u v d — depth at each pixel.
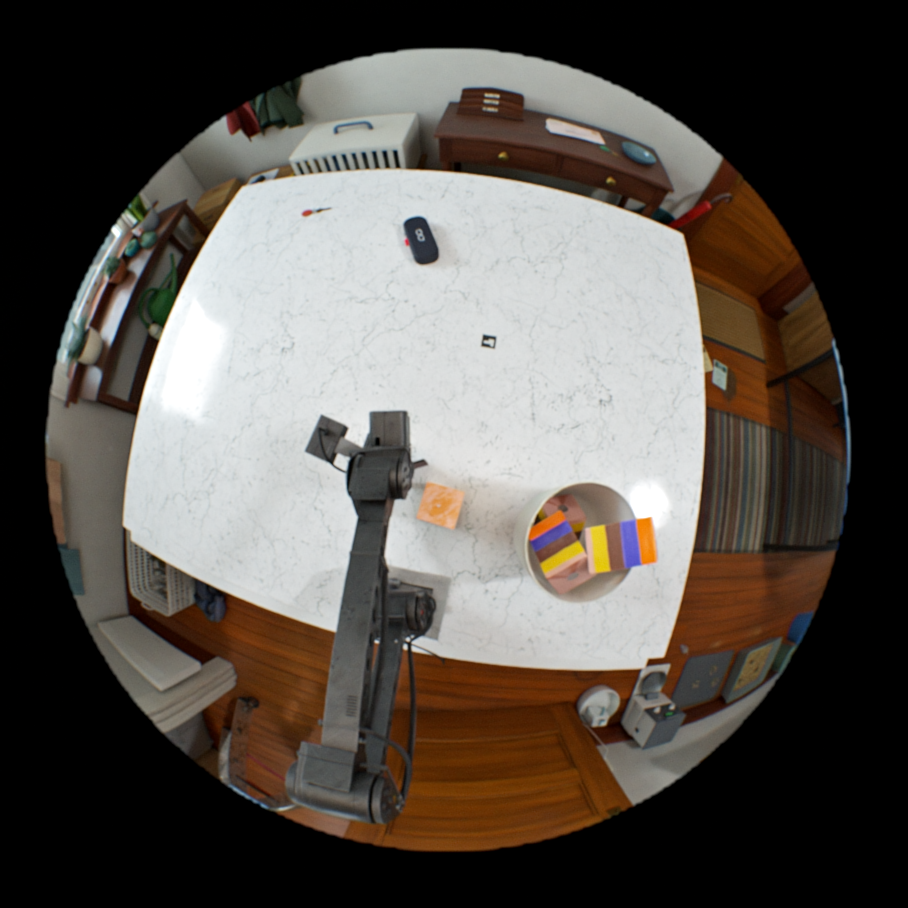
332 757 0.200
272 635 1.415
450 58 0.598
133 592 1.213
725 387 1.526
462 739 1.114
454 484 0.763
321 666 1.393
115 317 0.891
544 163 0.924
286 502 0.765
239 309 0.839
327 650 1.405
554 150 0.840
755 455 1.467
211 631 1.415
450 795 0.736
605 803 0.521
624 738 1.150
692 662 1.329
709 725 0.993
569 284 0.822
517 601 0.725
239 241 0.878
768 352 1.553
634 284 0.822
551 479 0.759
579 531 0.630
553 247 0.840
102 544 1.124
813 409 1.494
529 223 0.853
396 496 0.460
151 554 1.428
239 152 1.088
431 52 0.535
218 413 0.799
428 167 1.352
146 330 1.343
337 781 0.177
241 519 0.761
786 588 1.342
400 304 0.822
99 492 1.129
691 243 1.463
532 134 0.846
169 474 0.781
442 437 0.776
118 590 1.205
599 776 0.715
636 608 0.712
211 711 1.334
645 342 0.798
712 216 1.165
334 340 0.814
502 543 0.744
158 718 0.605
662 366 0.789
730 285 1.619
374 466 0.456
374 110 0.966
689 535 0.731
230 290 0.850
